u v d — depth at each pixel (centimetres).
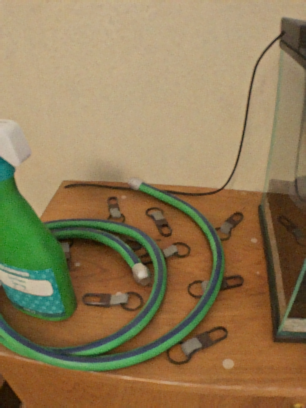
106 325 45.4
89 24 53.7
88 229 56.9
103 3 50.8
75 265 54.2
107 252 56.1
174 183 72.7
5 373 49.0
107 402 48.5
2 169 33.3
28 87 63.3
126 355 39.6
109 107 64.1
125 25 53.1
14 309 47.7
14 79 62.4
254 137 62.9
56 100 64.5
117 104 63.4
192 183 72.0
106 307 47.7
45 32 55.4
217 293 46.6
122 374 39.8
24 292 42.8
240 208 63.6
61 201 67.7
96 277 52.1
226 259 53.7
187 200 66.1
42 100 64.9
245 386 37.5
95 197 68.2
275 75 54.2
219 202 65.3
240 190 68.2
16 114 67.6
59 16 53.1
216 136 64.3
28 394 53.0
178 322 45.3
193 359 40.9
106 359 39.1
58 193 70.0
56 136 69.8
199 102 60.5
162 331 44.3
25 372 46.9
